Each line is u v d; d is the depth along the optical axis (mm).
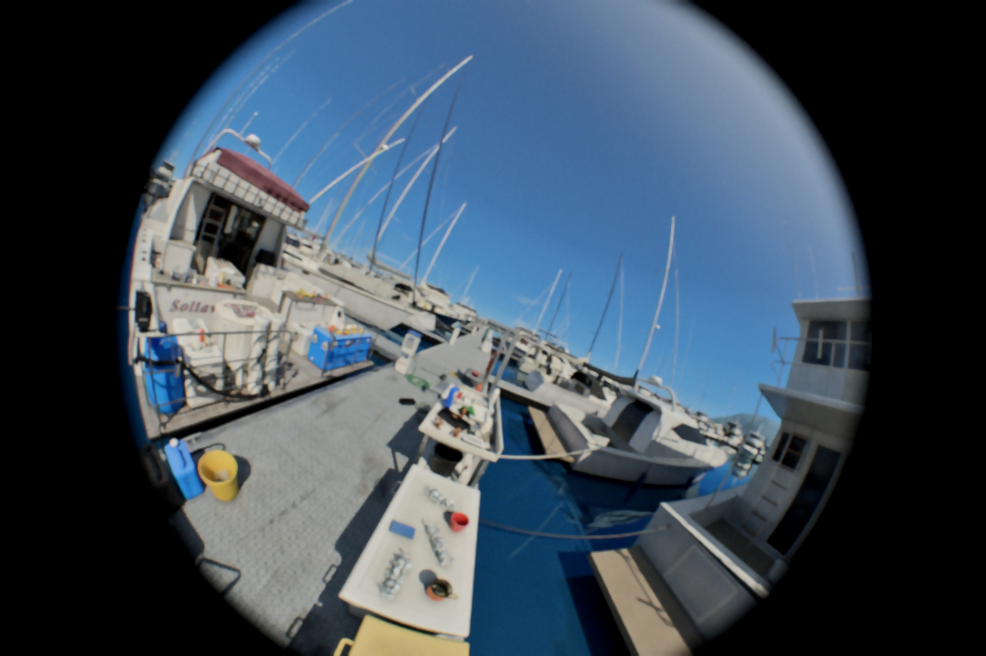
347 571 514
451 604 376
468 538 800
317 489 954
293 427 1316
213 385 717
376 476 1458
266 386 1324
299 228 3205
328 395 2131
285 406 1455
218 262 1576
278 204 2356
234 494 373
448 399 1761
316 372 2393
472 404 2041
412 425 2595
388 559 495
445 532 789
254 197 1733
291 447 1113
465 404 2094
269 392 1424
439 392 4164
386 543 573
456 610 352
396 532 652
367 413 2302
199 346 614
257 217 2948
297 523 597
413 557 562
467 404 2117
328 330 2736
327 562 492
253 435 884
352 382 2773
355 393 2557
